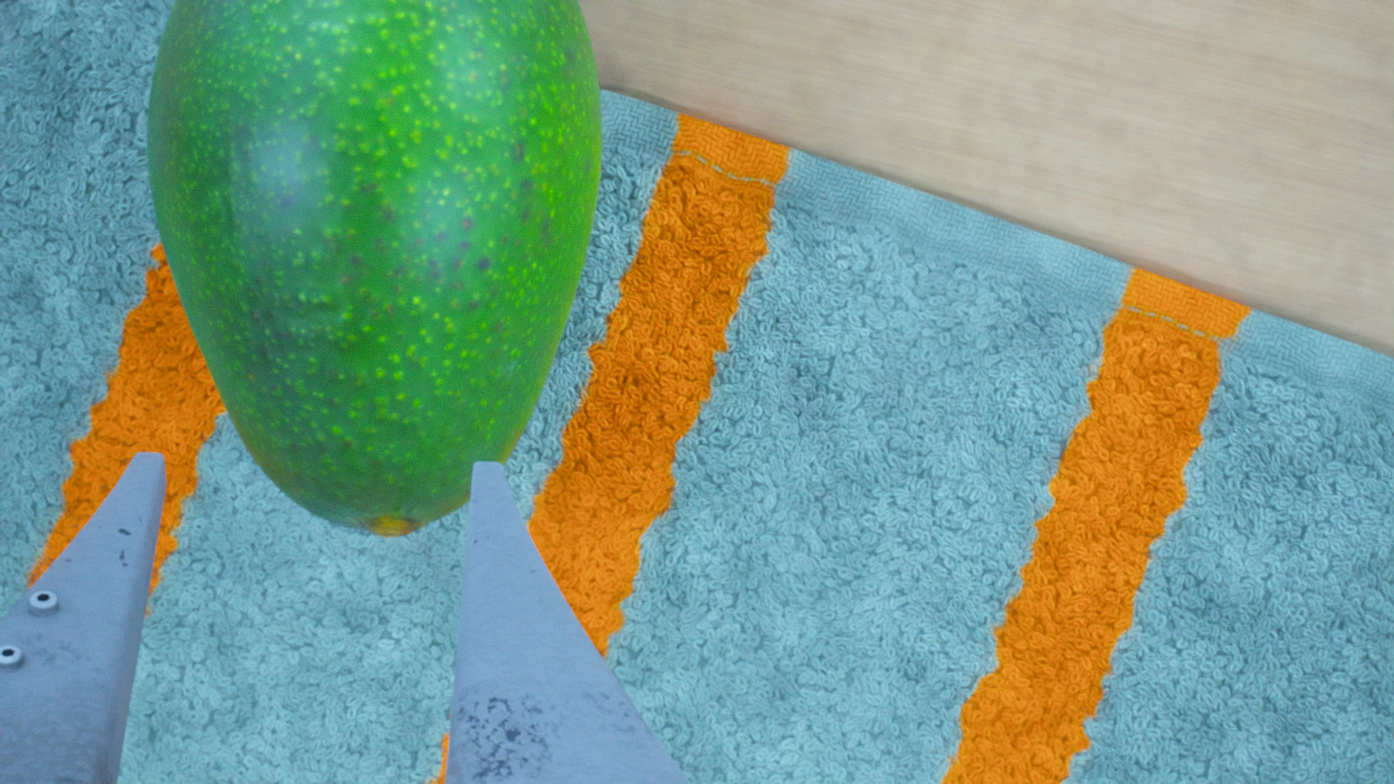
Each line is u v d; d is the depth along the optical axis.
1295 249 0.642
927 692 0.643
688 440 0.643
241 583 0.646
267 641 0.647
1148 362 0.639
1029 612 0.642
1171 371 0.639
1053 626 0.642
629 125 0.641
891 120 0.643
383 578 0.646
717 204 0.641
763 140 0.640
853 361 0.641
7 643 0.517
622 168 0.641
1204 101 0.641
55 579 0.528
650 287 0.642
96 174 0.644
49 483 0.647
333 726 0.647
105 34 0.643
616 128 0.641
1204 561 0.640
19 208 0.645
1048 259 0.639
